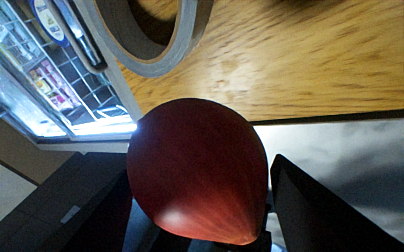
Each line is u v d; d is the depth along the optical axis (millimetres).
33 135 825
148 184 55
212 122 50
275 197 62
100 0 129
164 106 60
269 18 122
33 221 957
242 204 52
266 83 156
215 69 165
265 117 182
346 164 196
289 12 116
